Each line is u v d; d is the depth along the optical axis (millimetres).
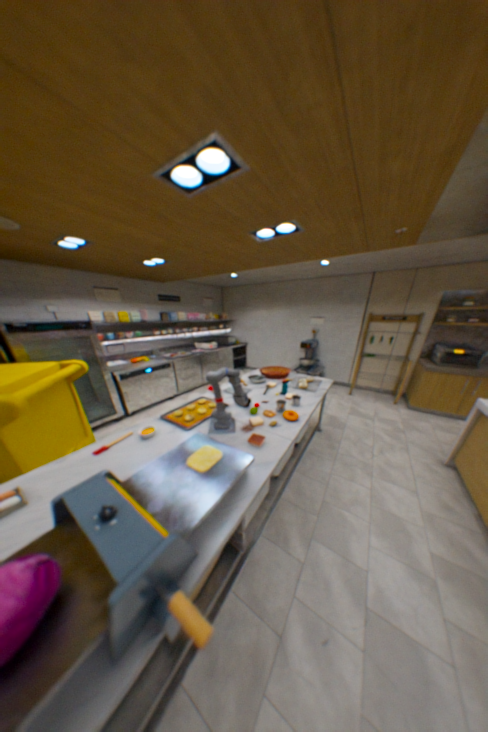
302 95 473
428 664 745
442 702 672
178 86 454
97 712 330
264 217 1067
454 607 890
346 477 1600
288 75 433
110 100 483
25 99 480
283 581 977
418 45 385
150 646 396
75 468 854
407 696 683
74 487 572
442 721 641
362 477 1600
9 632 310
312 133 572
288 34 370
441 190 837
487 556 1077
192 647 709
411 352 2909
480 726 633
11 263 1885
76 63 412
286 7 337
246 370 4665
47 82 445
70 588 416
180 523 543
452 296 2471
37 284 2055
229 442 1025
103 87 455
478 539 1158
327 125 548
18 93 467
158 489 649
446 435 2151
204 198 891
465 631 822
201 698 680
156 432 1113
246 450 965
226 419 1099
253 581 978
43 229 1212
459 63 413
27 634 329
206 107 500
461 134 576
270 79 440
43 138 587
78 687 352
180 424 1190
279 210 995
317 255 1757
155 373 2665
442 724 636
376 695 685
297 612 876
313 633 818
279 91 464
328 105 495
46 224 1145
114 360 2805
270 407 1410
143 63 412
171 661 657
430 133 573
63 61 408
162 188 820
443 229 1222
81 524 471
